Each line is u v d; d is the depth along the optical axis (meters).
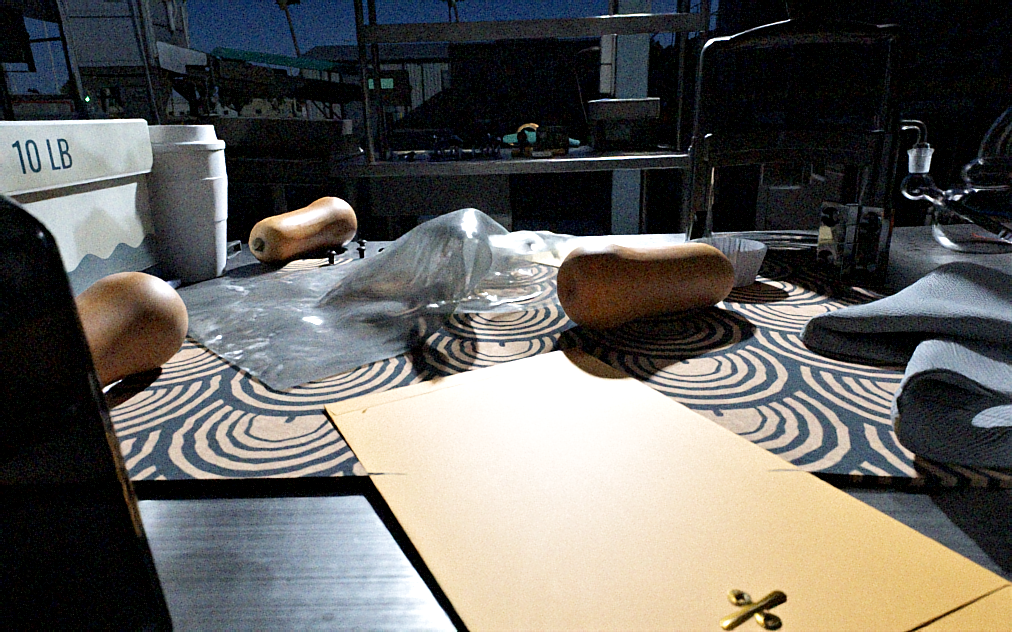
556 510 0.247
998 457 0.273
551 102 14.509
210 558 0.234
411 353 0.412
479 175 2.149
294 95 12.336
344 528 0.248
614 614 0.199
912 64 5.093
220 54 12.255
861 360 0.382
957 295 0.422
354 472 0.277
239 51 12.339
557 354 0.392
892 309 0.390
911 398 0.323
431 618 0.203
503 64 14.290
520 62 14.304
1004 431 0.294
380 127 2.251
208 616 0.207
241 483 0.277
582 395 0.339
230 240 5.863
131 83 12.067
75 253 0.473
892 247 0.684
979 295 0.429
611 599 0.205
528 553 0.226
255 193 6.736
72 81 12.394
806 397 0.336
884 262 0.526
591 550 0.226
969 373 0.336
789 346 0.406
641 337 0.428
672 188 6.722
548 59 14.276
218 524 0.253
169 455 0.296
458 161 2.094
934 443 0.283
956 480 0.264
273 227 0.669
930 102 4.670
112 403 0.353
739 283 0.537
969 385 0.293
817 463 0.276
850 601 0.202
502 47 14.232
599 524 0.239
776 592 0.205
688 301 0.453
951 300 0.411
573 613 0.200
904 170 5.098
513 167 2.048
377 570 0.225
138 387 0.373
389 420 0.319
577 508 0.248
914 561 0.218
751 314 0.467
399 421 0.318
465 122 14.653
